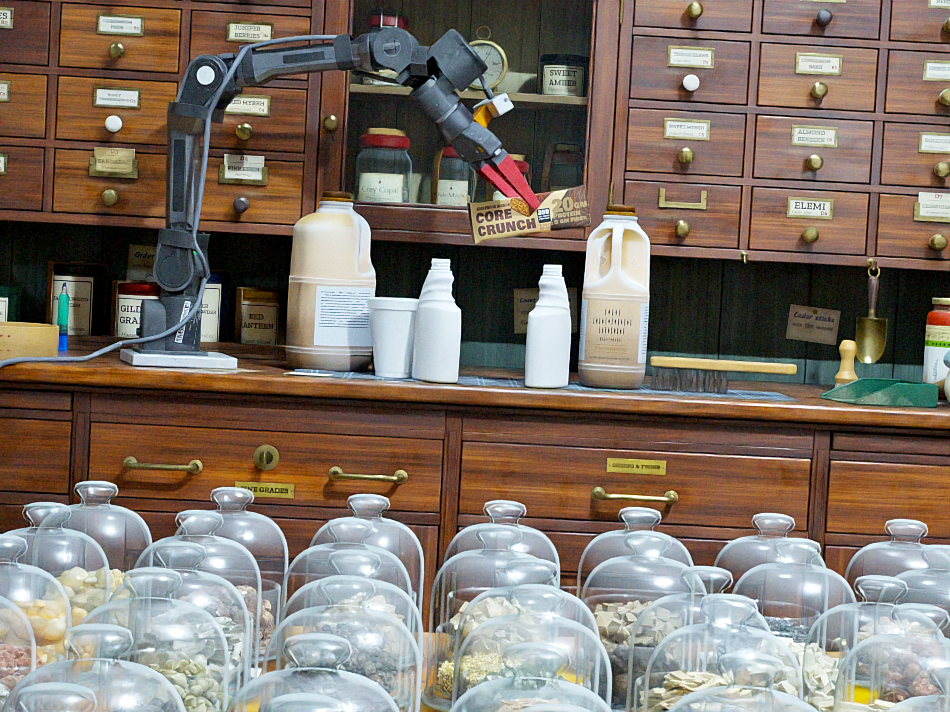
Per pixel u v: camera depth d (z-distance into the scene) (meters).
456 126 2.857
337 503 2.822
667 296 3.336
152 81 3.084
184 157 2.904
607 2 3.093
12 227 3.305
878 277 3.343
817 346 3.346
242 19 3.081
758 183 3.112
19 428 2.806
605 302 2.873
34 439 2.807
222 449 2.814
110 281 3.312
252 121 3.089
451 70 2.832
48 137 3.083
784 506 2.837
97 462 2.811
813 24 3.103
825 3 3.101
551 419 2.823
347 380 2.794
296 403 2.813
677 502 2.833
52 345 2.894
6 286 3.138
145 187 3.090
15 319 3.161
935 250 3.124
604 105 3.101
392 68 2.849
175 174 2.907
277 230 3.098
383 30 2.849
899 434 2.846
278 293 3.209
